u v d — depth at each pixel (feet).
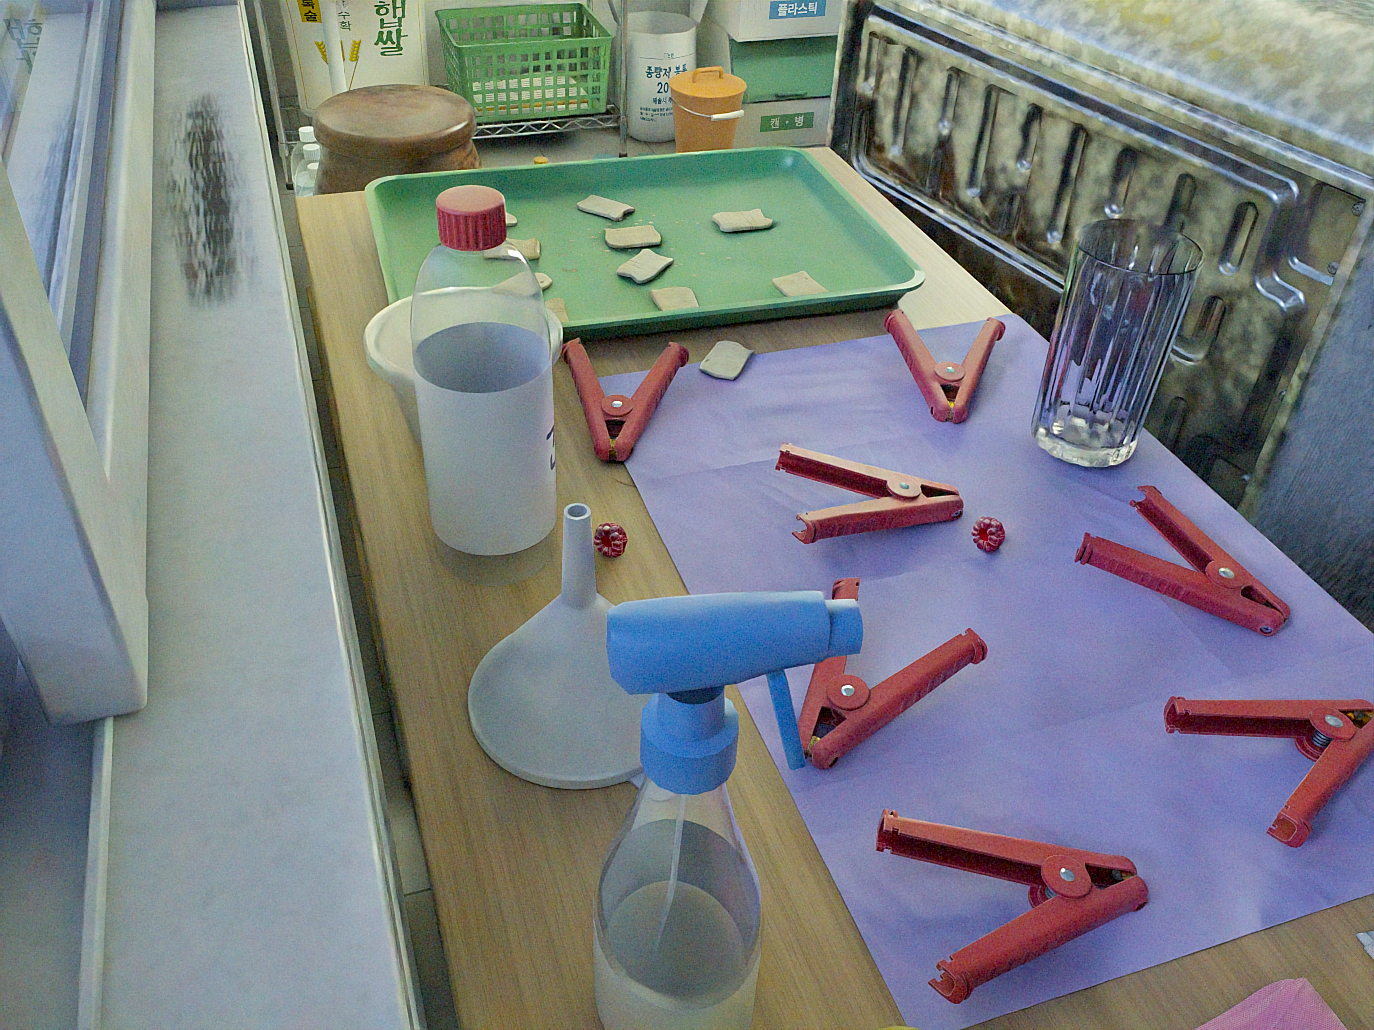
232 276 1.945
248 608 1.336
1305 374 3.611
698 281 3.195
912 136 4.829
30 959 0.996
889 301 3.111
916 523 2.378
